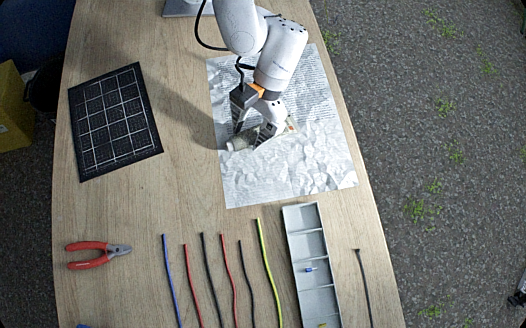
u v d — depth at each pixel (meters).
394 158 1.800
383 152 1.814
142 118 0.983
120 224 0.872
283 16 1.118
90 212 0.885
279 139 0.950
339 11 2.192
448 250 1.610
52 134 1.907
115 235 0.861
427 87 1.963
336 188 0.896
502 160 1.779
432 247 1.620
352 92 1.955
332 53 2.061
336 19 2.167
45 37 1.744
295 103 0.991
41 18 1.614
